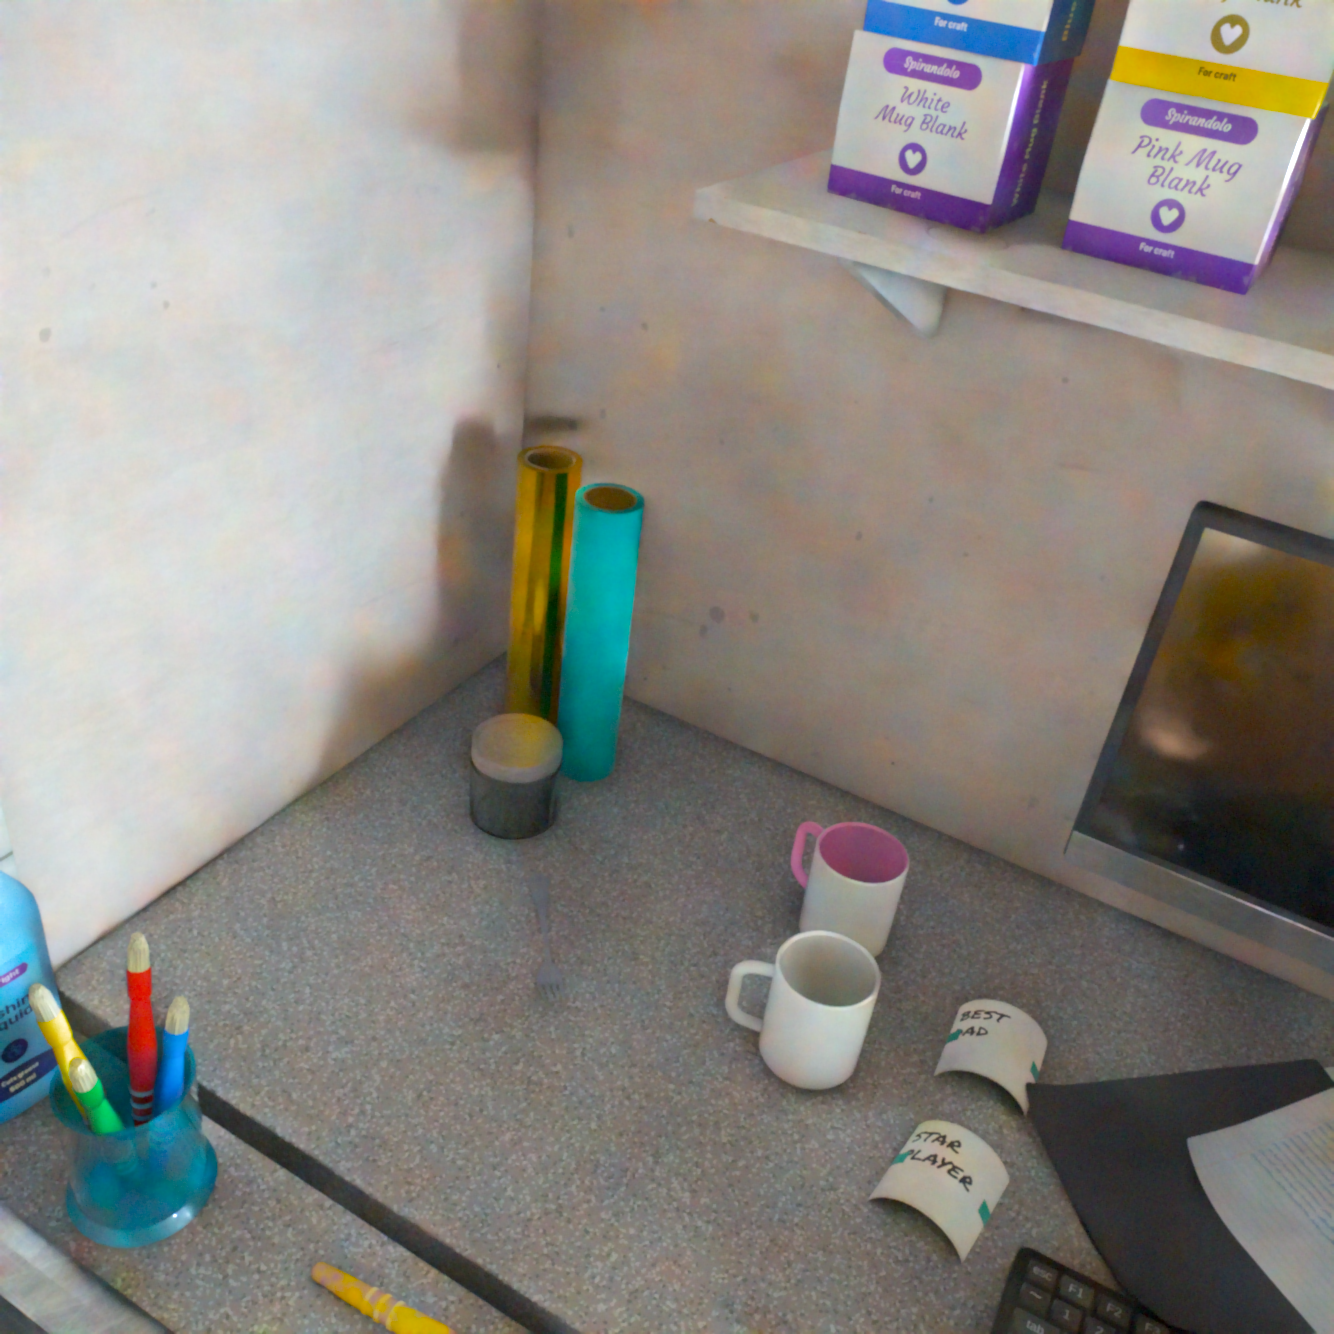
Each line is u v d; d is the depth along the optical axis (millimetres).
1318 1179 975
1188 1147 960
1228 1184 961
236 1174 875
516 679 1293
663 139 1101
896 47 796
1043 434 1049
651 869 1178
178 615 981
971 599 1148
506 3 1057
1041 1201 933
